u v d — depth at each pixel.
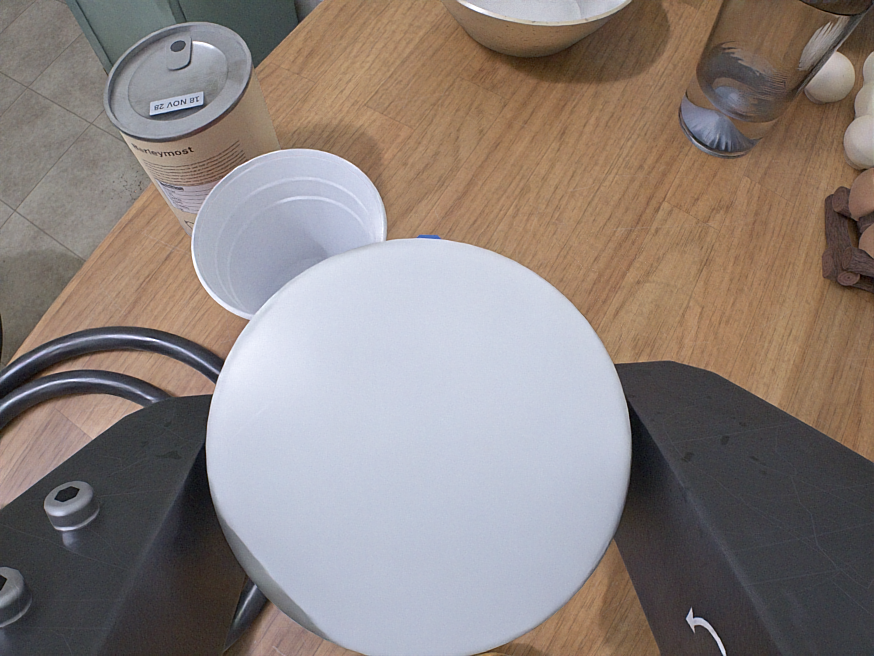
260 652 0.288
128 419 0.086
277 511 0.072
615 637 0.291
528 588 0.071
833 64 0.378
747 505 0.060
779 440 0.070
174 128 0.268
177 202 0.319
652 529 0.074
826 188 0.385
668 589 0.069
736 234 0.371
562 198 0.378
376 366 0.073
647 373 0.088
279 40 1.302
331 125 0.396
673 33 0.431
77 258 1.373
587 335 0.073
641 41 0.427
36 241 1.390
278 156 0.260
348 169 0.259
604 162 0.388
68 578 0.056
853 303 0.356
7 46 1.631
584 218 0.373
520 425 0.072
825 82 0.384
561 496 0.071
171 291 0.355
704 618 0.058
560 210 0.375
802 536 0.054
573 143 0.393
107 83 0.275
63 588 0.054
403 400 0.072
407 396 0.072
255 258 0.296
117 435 0.082
